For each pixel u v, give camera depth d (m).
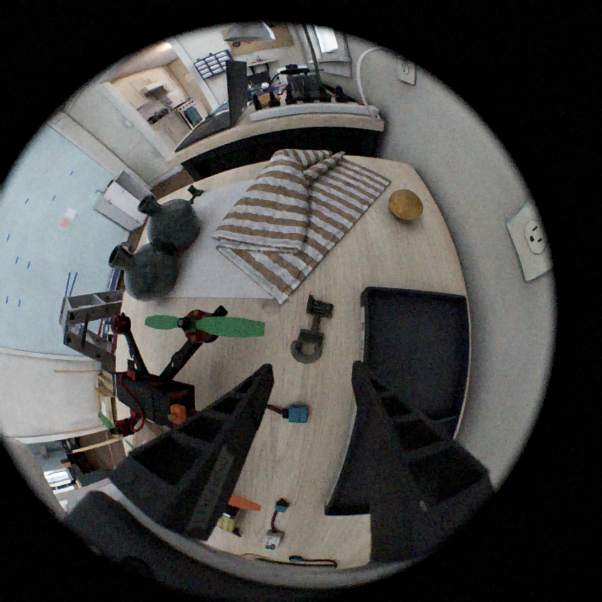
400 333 0.146
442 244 0.142
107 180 1.156
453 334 0.121
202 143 0.309
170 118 1.235
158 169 1.669
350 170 0.197
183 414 0.116
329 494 0.123
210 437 0.058
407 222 0.163
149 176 1.755
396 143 0.185
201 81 0.478
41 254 0.616
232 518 0.121
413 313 0.145
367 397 0.055
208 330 0.121
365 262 0.174
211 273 0.230
